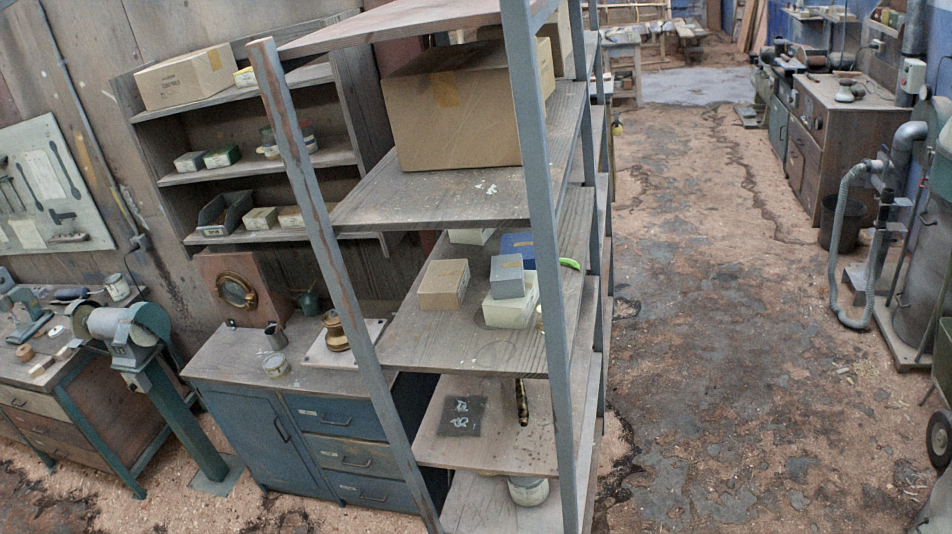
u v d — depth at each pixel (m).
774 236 3.394
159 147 1.802
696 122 5.344
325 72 1.461
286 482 2.242
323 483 2.156
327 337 1.877
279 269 2.222
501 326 1.182
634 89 5.949
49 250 2.605
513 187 0.963
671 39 9.010
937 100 2.044
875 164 2.321
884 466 1.877
